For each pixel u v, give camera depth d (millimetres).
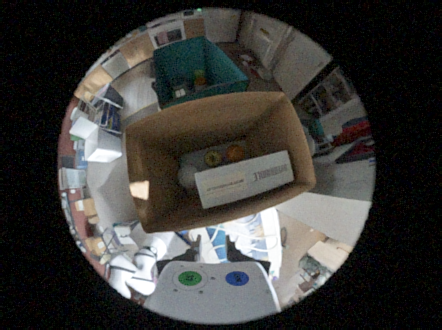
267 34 817
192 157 475
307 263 1090
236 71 207
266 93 160
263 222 459
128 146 152
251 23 796
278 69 1297
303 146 162
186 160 474
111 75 1245
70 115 791
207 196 188
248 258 99
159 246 514
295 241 1327
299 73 951
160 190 241
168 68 319
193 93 183
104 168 1351
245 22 874
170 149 361
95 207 1270
